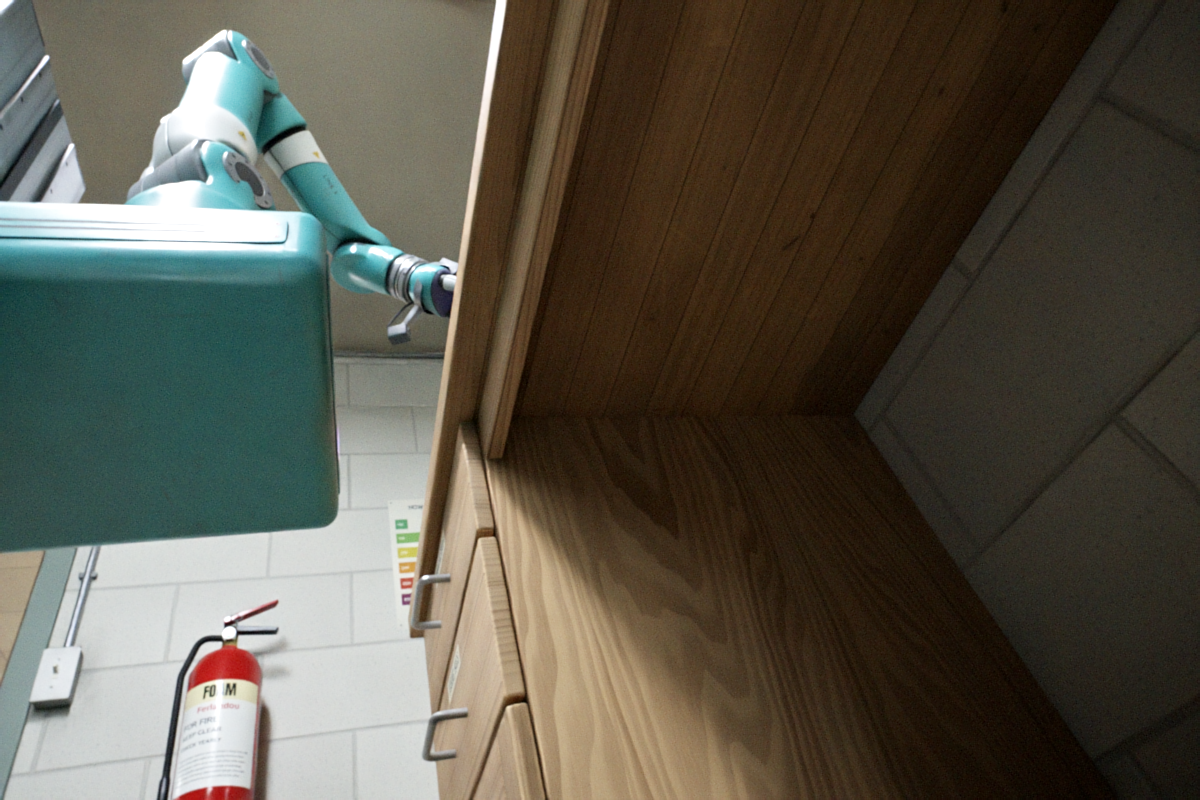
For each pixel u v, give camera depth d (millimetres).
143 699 1553
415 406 2388
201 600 1743
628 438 820
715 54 578
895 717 634
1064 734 661
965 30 615
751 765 573
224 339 506
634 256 694
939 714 647
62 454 539
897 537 801
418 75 1950
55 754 1442
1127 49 628
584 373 783
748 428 881
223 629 1601
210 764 1343
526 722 560
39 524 580
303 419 572
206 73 797
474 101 2034
